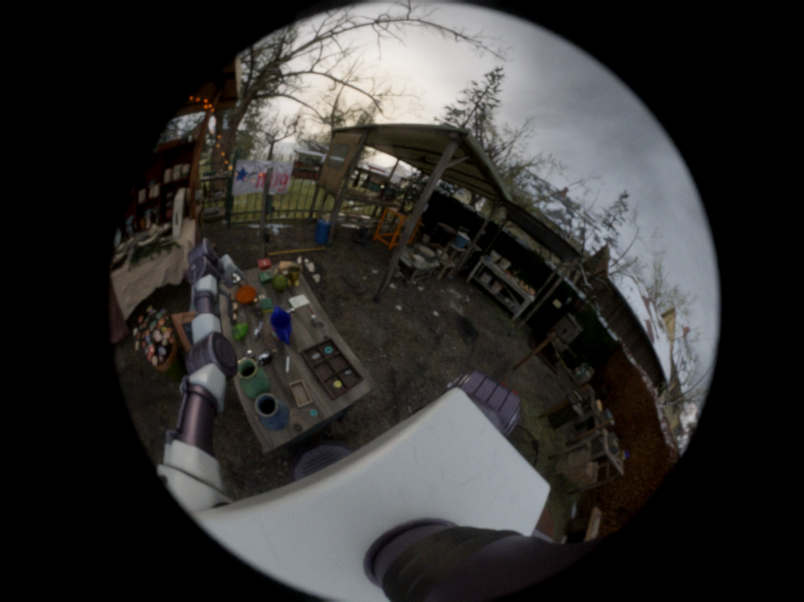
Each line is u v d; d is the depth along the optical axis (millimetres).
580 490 806
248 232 2118
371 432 1170
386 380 1595
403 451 91
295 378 588
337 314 1908
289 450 781
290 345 675
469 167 2210
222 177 1376
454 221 4989
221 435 534
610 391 2152
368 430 1173
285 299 829
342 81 1892
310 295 938
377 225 4010
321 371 664
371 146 2763
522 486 85
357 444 1051
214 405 130
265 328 658
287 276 937
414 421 116
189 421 68
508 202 2747
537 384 2567
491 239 4711
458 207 4835
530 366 2896
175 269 531
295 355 656
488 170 1820
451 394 143
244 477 436
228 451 493
